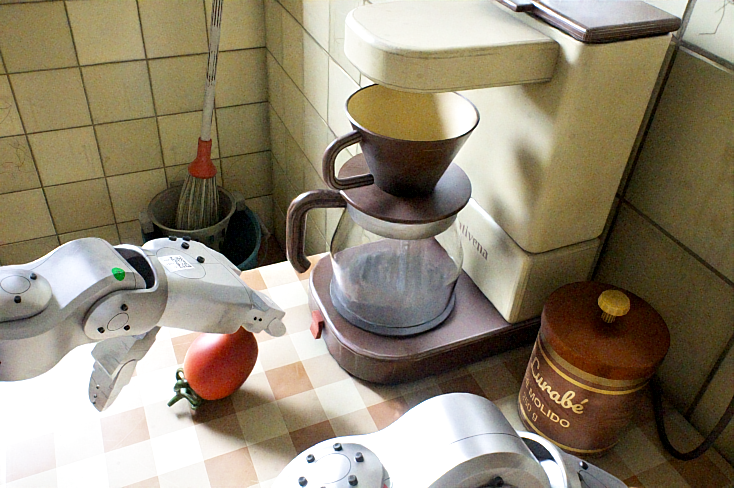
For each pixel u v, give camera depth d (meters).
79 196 1.655
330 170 0.486
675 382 0.581
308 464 0.235
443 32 0.449
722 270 0.510
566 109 0.462
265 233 1.611
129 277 0.386
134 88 1.548
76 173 1.615
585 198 0.526
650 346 0.477
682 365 0.569
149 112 1.599
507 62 0.445
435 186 0.542
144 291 0.399
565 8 0.452
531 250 0.543
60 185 1.618
